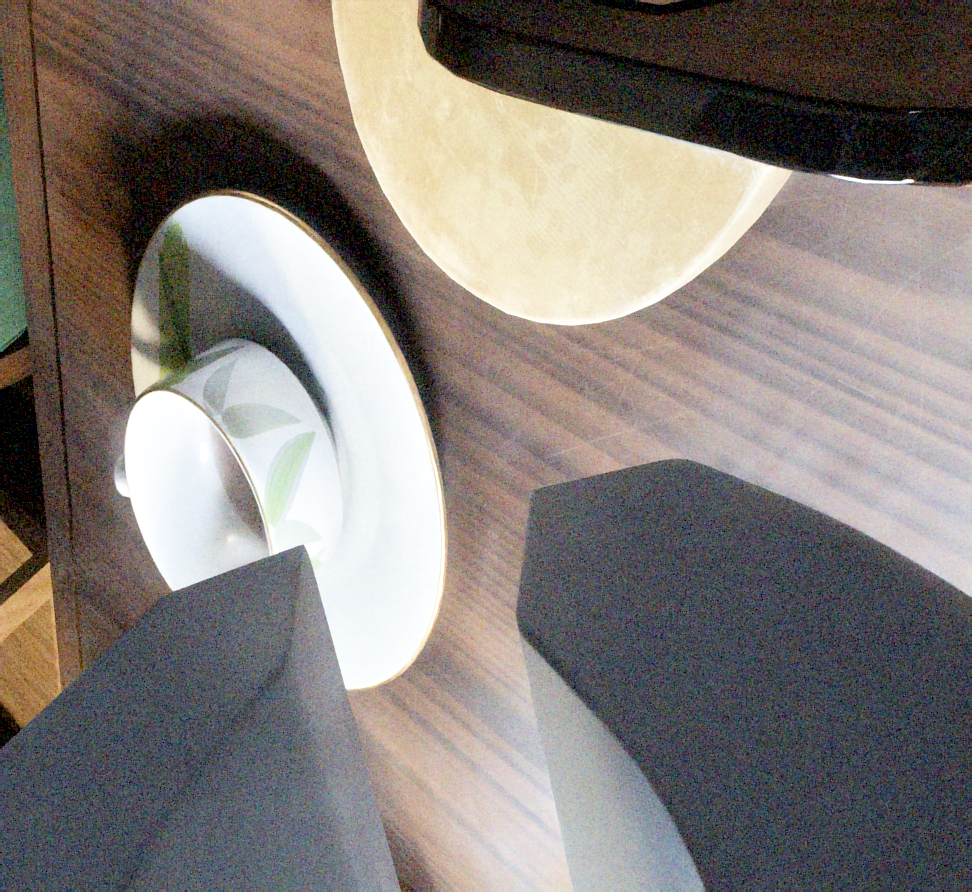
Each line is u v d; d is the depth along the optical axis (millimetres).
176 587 455
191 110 431
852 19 102
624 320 326
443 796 473
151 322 476
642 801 54
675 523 75
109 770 71
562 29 108
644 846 56
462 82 303
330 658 101
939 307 267
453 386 383
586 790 65
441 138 315
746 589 64
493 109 298
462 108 306
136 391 501
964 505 279
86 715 82
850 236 274
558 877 438
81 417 584
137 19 436
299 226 384
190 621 92
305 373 426
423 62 310
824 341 288
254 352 414
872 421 287
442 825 481
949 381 271
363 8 320
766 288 293
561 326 342
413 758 478
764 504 74
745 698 54
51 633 1343
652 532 75
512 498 382
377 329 375
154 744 72
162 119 446
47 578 1251
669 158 268
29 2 484
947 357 269
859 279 276
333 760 88
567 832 73
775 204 284
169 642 89
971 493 277
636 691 58
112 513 598
